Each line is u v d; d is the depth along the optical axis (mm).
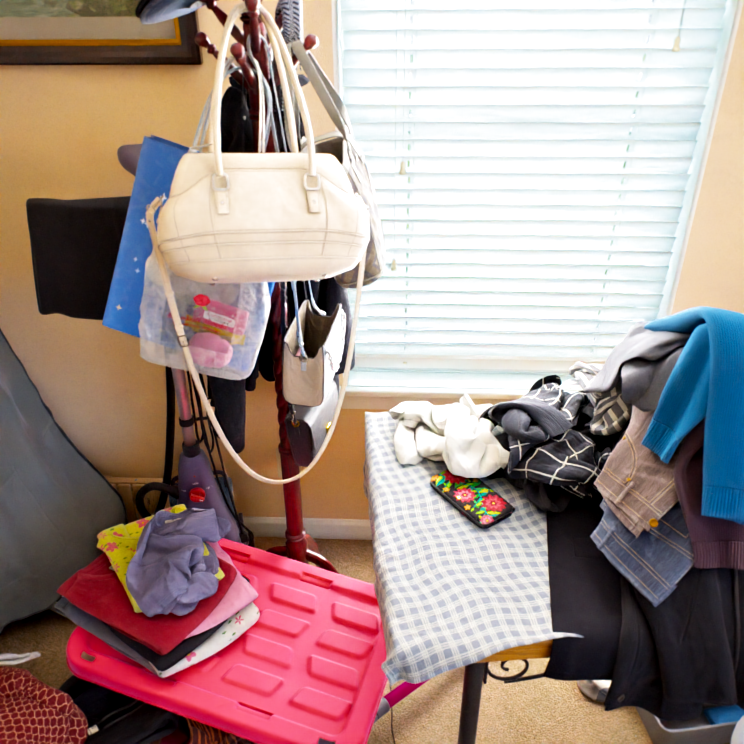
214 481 2294
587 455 1711
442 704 2143
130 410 2451
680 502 1420
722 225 2021
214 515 1985
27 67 1895
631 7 1795
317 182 1327
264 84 1439
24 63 1859
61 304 1821
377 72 1891
